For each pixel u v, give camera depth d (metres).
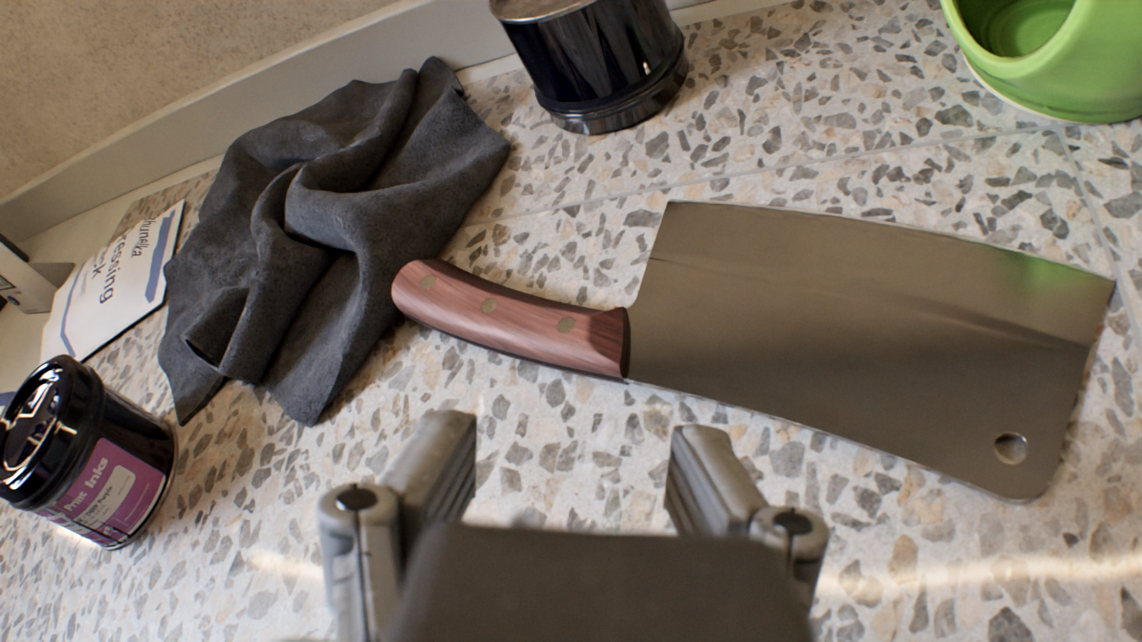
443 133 0.413
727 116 0.347
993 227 0.252
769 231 0.285
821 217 0.281
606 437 0.269
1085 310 0.216
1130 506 0.178
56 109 0.575
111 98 0.560
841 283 0.259
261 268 0.356
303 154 0.447
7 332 0.602
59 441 0.297
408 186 0.361
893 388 0.228
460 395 0.310
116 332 0.474
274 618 0.279
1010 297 0.230
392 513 0.122
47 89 0.553
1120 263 0.221
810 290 0.262
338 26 0.477
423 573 0.052
